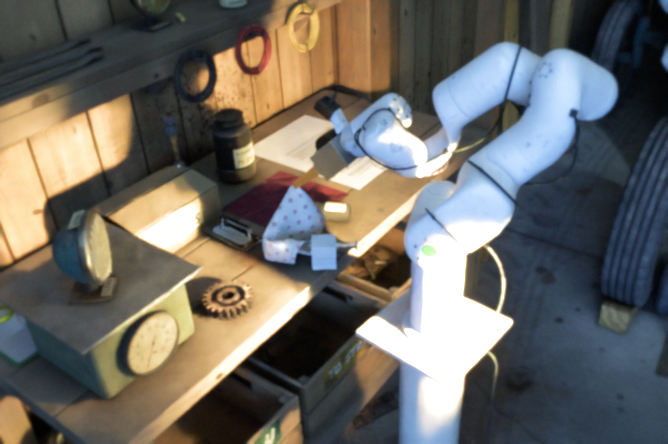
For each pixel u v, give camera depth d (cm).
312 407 170.5
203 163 194.3
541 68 97.5
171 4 173.9
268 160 194.1
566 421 217.5
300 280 147.1
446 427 138.9
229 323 136.5
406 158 123.7
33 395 122.7
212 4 171.8
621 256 228.7
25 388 124.2
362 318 199.1
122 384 120.0
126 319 113.0
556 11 404.6
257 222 166.9
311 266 151.2
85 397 121.7
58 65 138.6
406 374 133.7
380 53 237.2
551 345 246.2
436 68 306.5
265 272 150.1
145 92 175.6
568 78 94.6
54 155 159.5
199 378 124.3
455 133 116.8
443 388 131.7
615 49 366.1
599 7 486.5
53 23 149.2
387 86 248.1
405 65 282.5
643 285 231.5
